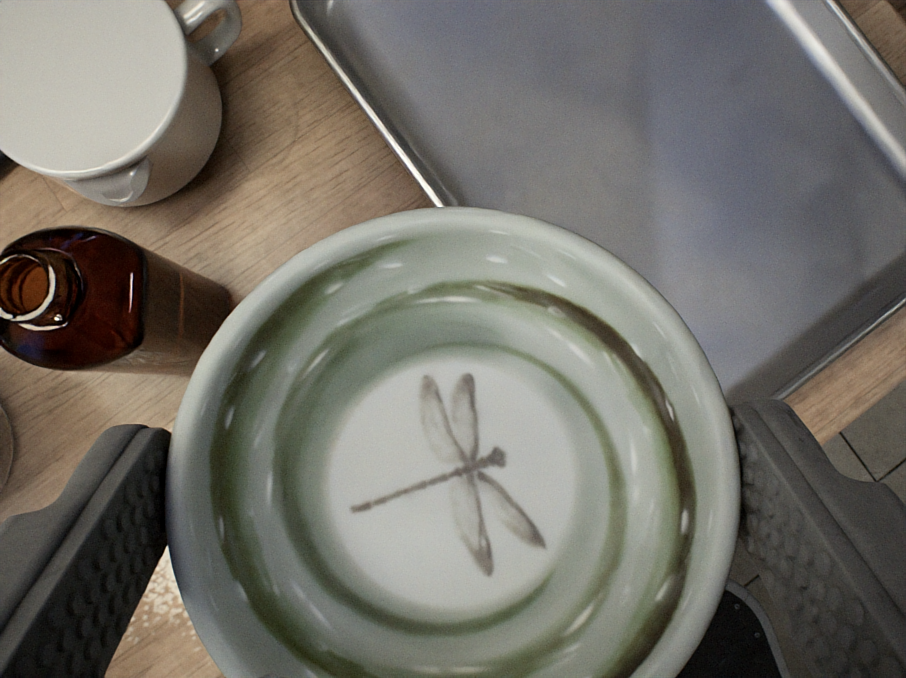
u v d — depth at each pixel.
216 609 0.119
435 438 0.139
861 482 0.104
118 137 0.328
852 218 0.402
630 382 0.135
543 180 0.401
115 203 0.349
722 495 0.117
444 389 0.142
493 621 0.127
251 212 0.399
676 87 0.405
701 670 1.036
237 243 0.398
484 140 0.402
